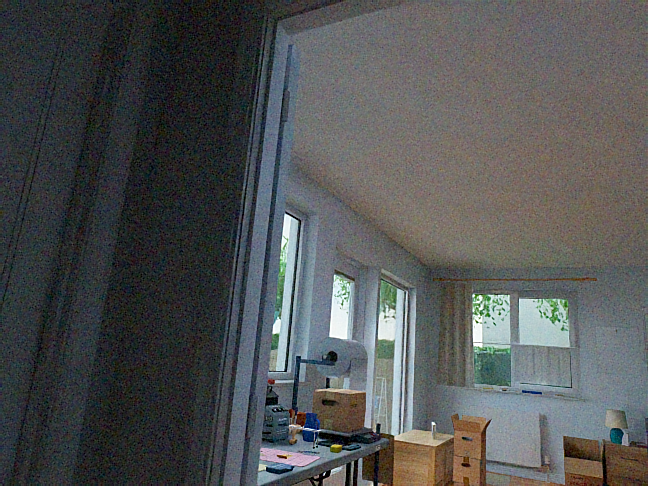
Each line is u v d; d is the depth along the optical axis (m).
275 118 1.202
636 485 4.659
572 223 4.112
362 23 1.867
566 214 3.894
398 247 5.314
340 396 2.524
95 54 1.183
